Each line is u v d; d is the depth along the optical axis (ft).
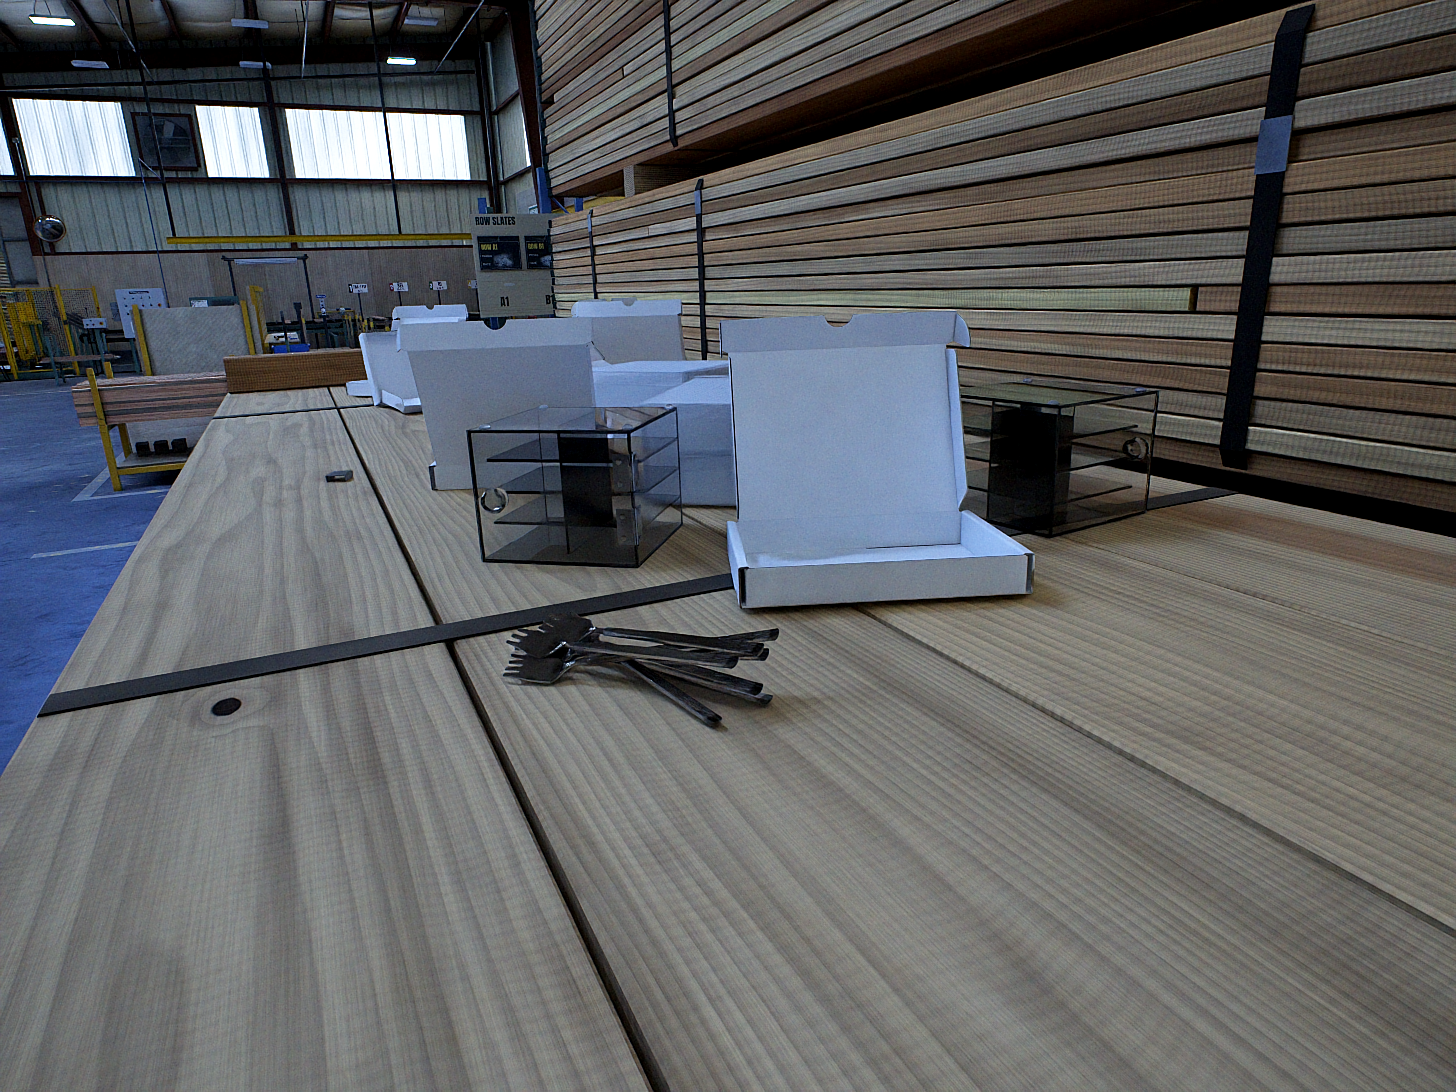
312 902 1.217
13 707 10.630
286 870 1.287
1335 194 3.109
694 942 1.119
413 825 1.384
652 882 1.234
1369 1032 0.953
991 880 1.213
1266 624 2.029
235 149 70.557
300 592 2.491
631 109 9.030
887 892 1.197
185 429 25.928
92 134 66.705
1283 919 1.121
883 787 1.442
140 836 1.382
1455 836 1.267
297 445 4.939
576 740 1.627
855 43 5.535
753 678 1.853
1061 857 1.255
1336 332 3.171
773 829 1.343
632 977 1.067
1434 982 1.016
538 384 3.461
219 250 71.768
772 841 1.314
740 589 2.176
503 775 1.518
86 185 67.345
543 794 1.458
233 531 3.168
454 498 3.551
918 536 2.683
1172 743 1.540
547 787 1.478
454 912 1.187
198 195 70.306
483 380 3.434
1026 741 1.566
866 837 1.315
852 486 2.667
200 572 2.707
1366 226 3.046
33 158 65.609
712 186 7.523
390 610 2.324
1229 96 3.387
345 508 3.447
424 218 77.521
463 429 3.566
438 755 1.590
